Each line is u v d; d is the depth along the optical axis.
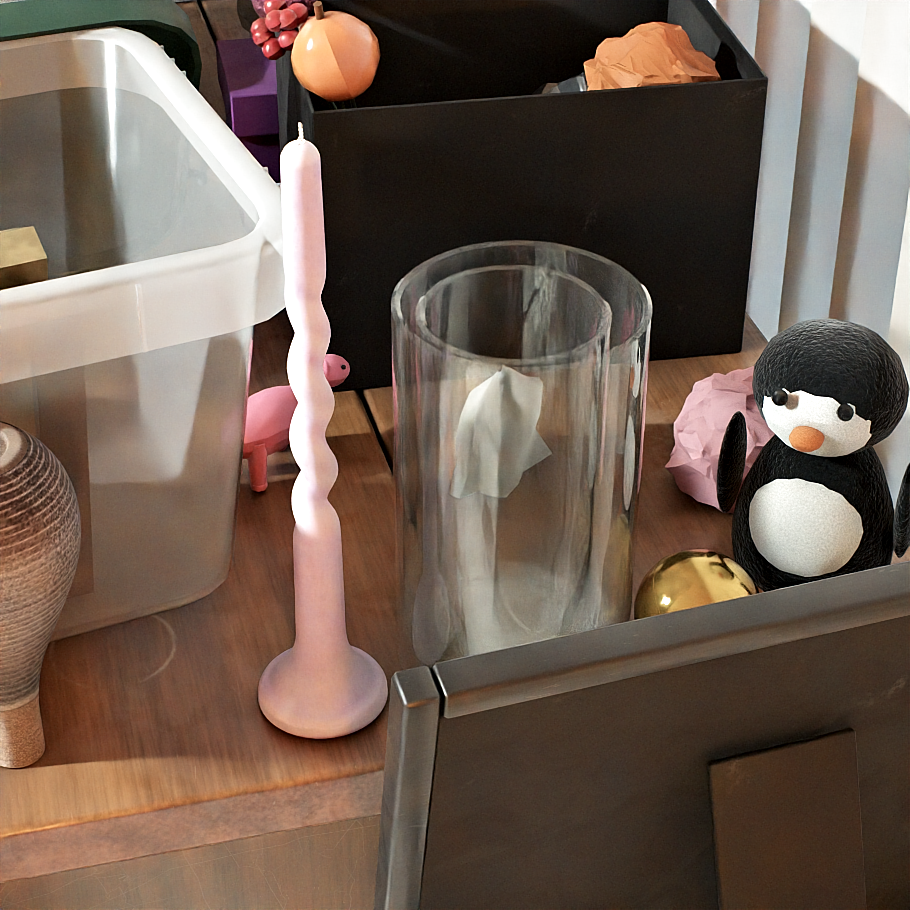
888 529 0.969
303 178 0.781
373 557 1.031
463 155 1.090
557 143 1.097
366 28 1.061
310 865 1.026
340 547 0.887
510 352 1.166
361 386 1.161
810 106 1.280
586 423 1.134
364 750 0.912
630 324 1.171
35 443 0.829
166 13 1.084
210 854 1.004
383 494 1.076
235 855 1.009
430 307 1.140
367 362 1.152
